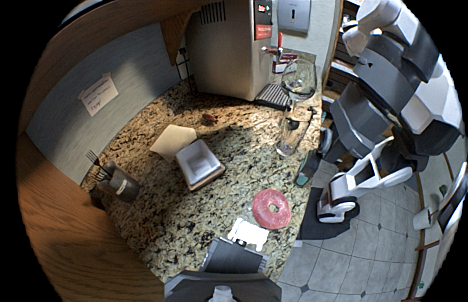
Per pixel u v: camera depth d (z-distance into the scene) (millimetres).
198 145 359
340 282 669
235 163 366
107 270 100
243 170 353
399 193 1010
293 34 801
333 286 665
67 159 171
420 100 93
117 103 302
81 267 51
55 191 89
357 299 480
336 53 732
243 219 283
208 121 475
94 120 242
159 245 245
